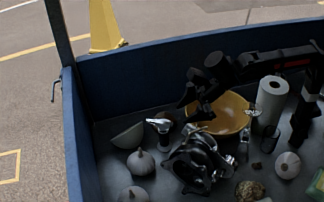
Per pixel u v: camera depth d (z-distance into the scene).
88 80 1.024
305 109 0.863
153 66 1.076
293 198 0.837
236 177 0.930
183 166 0.842
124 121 1.171
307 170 0.916
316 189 0.812
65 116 0.748
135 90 1.125
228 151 1.020
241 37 1.110
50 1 0.778
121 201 0.818
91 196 0.667
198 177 0.821
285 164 0.861
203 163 0.812
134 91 1.127
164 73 1.114
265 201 0.715
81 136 0.800
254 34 1.119
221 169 0.888
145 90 1.141
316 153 0.969
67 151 0.652
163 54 1.053
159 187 0.921
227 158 0.886
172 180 0.940
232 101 1.132
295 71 1.360
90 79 1.024
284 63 0.729
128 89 1.111
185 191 0.862
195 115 0.781
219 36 1.075
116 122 1.169
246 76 0.747
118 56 0.999
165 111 1.127
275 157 0.978
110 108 1.146
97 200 0.748
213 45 1.095
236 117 1.109
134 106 1.179
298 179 0.892
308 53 0.715
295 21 1.146
